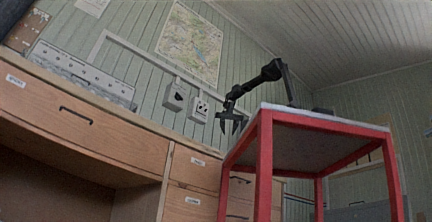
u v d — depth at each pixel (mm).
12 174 824
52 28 1215
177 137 903
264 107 592
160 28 1834
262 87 2536
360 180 2360
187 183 876
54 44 1201
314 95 3447
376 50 2337
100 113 744
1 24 862
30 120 576
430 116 1910
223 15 2521
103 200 1089
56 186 954
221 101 1973
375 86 2652
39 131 588
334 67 2885
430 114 1920
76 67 1230
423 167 1801
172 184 836
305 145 760
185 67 1862
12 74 568
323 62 2864
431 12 1565
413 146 1981
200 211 867
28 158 904
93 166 788
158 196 792
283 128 674
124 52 1533
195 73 1914
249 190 1081
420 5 1568
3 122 560
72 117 673
